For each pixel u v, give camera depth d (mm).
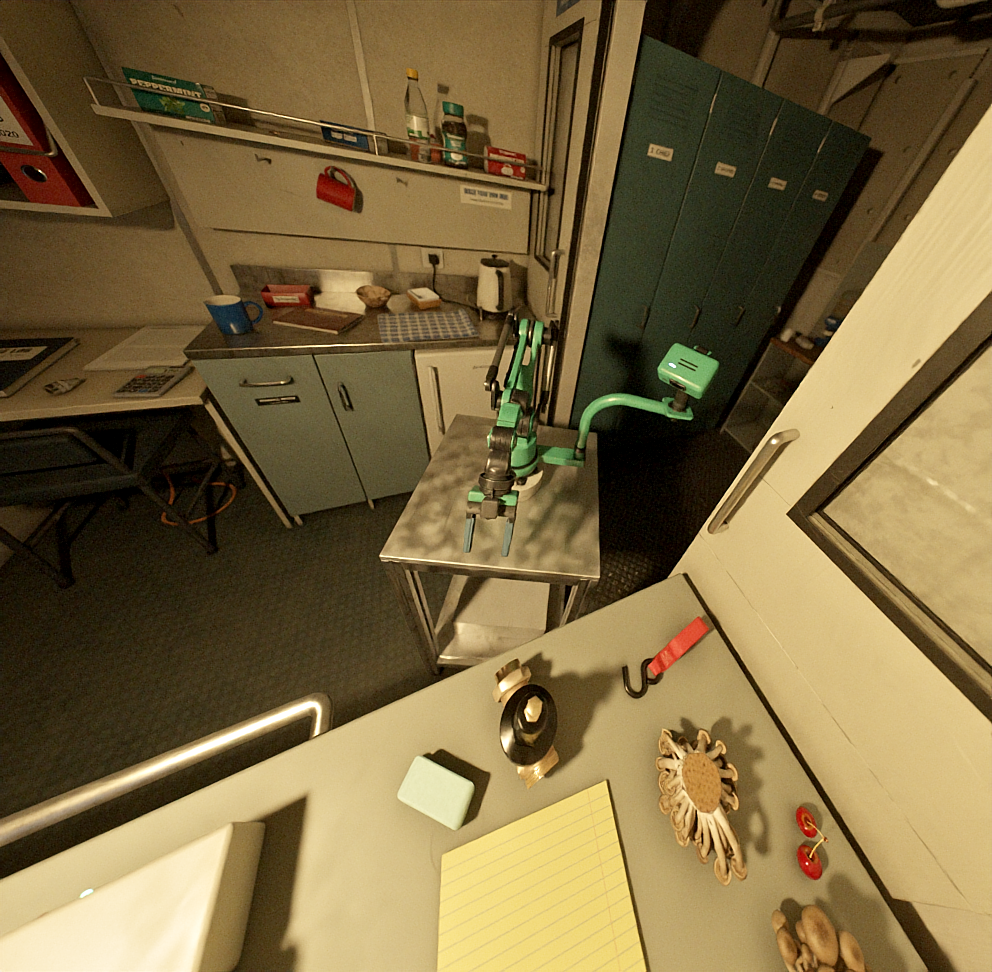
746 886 398
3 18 635
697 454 2276
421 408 1321
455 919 345
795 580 497
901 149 1834
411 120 954
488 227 1342
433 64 1071
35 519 1241
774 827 440
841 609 441
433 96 1115
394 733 448
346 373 1098
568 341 1342
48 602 1082
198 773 866
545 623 1071
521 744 402
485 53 1104
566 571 665
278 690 1013
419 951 332
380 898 351
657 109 989
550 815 410
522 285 1643
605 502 1809
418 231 1252
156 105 784
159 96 777
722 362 1933
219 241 1113
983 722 329
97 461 1012
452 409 1345
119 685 965
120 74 855
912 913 446
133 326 1153
